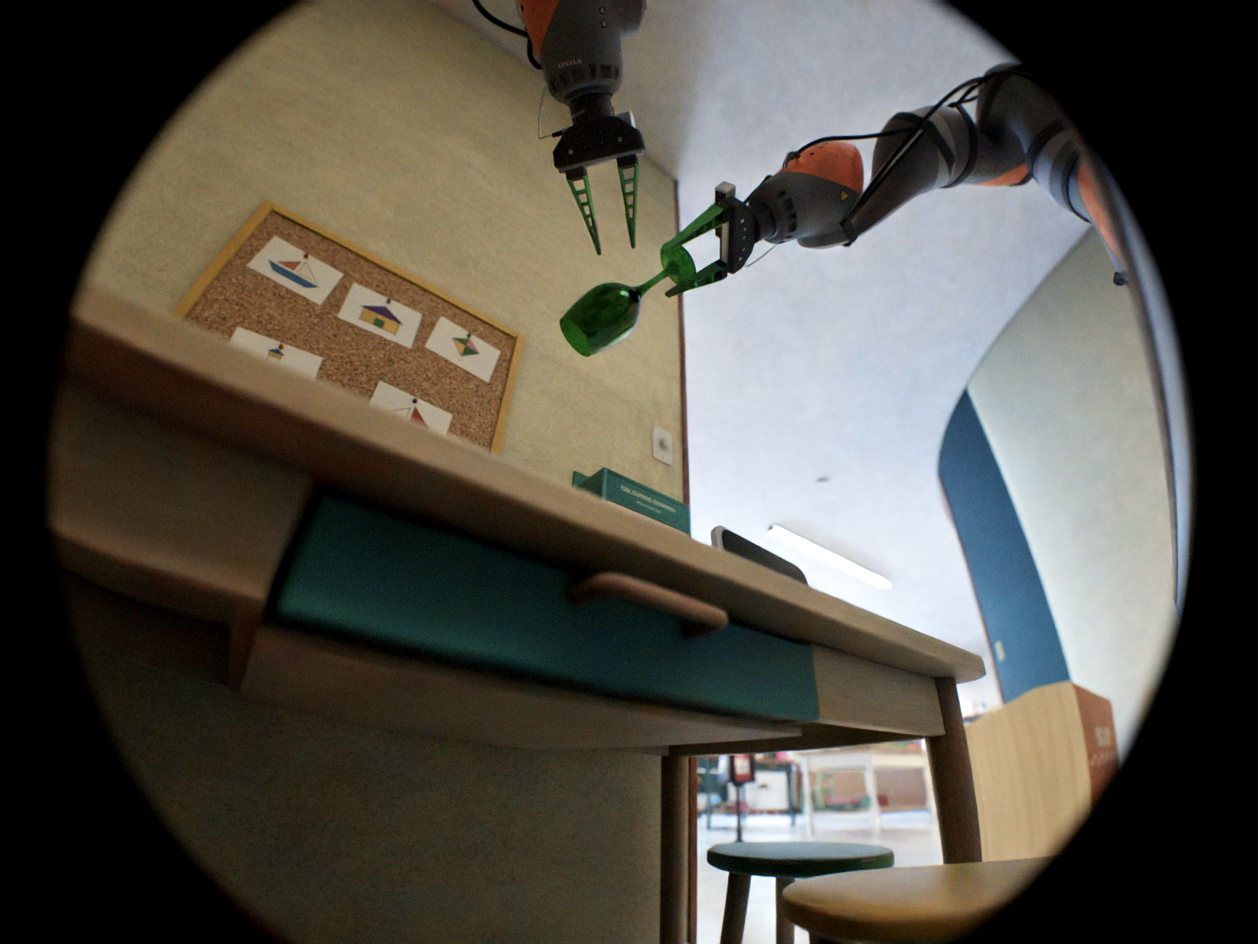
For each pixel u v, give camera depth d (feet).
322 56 3.965
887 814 24.526
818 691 1.431
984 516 10.493
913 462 13.584
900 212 7.744
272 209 3.021
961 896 0.931
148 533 0.636
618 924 2.576
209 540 0.687
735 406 12.055
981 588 11.113
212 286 2.603
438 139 4.473
